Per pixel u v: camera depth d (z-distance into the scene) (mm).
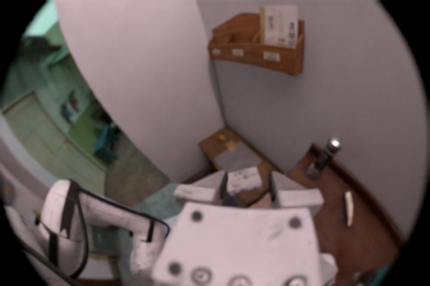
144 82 575
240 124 896
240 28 367
